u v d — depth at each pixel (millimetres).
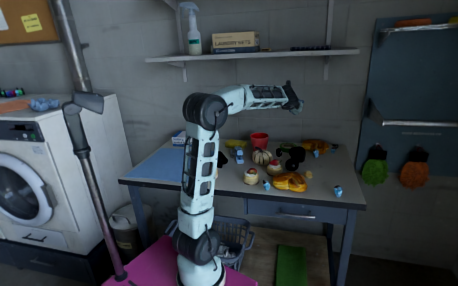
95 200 866
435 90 1288
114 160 1793
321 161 1351
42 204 1429
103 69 1791
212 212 872
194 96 778
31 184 1383
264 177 1230
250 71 1524
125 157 1906
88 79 1774
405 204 1582
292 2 1325
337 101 1456
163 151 1591
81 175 1526
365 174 1511
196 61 1589
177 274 972
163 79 1697
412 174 1430
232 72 1556
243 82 1562
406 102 1345
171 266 1061
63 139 1398
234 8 1411
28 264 1816
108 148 1732
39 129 1267
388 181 1554
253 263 1589
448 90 1273
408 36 1232
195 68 1609
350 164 1301
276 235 1805
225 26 1461
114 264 981
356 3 1253
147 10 1546
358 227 1734
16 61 1973
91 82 1862
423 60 1253
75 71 1711
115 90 1833
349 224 1078
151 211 1727
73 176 1473
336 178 1182
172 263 1075
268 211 1165
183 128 1803
